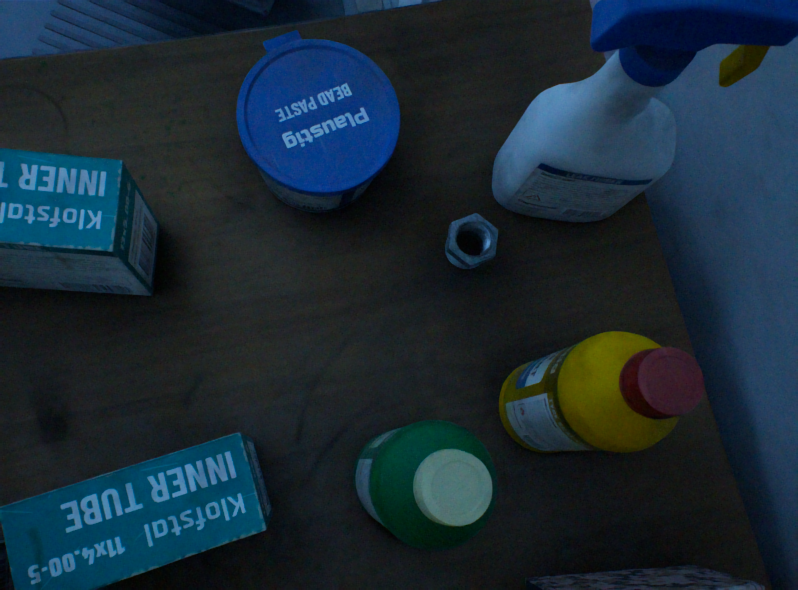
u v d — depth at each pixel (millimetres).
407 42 632
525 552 566
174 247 577
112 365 556
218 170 593
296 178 523
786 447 614
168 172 588
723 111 602
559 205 579
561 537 571
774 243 576
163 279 572
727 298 645
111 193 453
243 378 565
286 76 536
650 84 420
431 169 614
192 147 594
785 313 580
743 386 650
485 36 642
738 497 593
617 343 429
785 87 535
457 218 609
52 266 490
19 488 534
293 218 593
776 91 544
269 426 561
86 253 455
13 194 447
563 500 577
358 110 538
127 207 474
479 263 579
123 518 421
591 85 464
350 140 533
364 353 580
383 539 556
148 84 599
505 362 591
